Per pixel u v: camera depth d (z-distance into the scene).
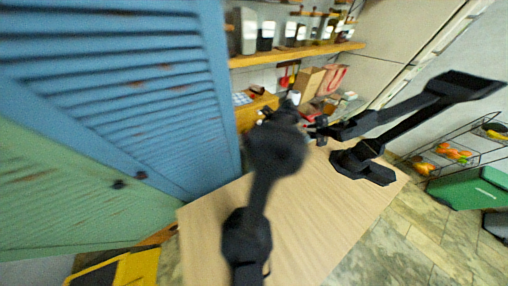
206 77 0.328
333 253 0.392
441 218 1.301
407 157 1.613
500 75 1.024
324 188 0.541
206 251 0.387
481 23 1.003
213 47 0.289
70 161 0.286
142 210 0.576
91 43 0.198
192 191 0.719
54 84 0.205
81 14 0.180
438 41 0.786
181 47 0.267
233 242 0.342
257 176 0.163
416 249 1.118
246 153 0.174
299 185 0.547
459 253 1.107
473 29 1.037
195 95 0.349
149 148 0.379
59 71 0.198
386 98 1.228
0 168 0.236
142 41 0.226
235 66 0.554
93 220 0.456
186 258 0.375
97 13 0.187
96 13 0.186
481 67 1.073
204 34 0.264
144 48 0.232
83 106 0.244
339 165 0.617
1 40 0.162
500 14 0.938
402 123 0.421
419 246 1.134
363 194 0.527
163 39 0.240
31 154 0.243
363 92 1.216
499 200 1.098
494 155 1.190
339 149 0.692
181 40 0.253
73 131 0.254
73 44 0.190
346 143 0.740
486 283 0.984
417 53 0.874
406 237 1.179
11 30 0.158
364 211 0.480
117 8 0.196
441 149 1.290
